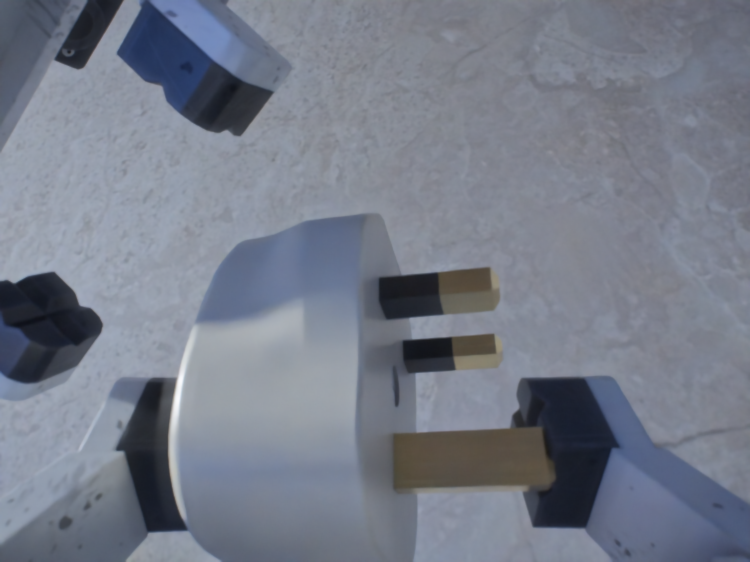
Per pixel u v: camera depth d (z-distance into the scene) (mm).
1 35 113
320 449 66
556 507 86
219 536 70
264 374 73
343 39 291
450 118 265
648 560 79
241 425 70
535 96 265
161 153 276
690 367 210
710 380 208
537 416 90
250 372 73
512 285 230
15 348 101
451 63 278
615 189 242
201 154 273
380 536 71
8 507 69
